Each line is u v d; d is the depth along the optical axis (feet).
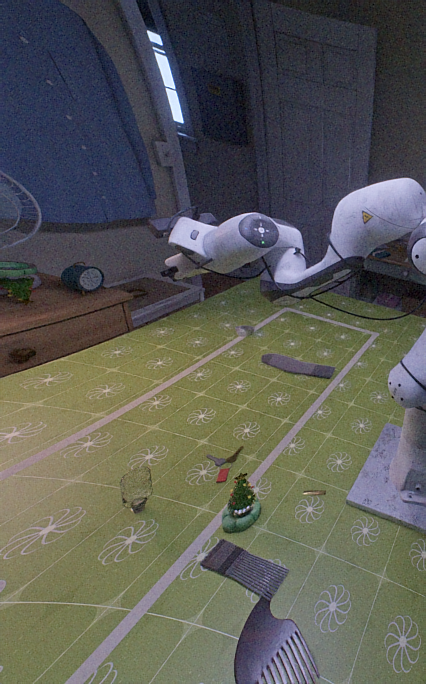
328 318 5.639
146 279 6.734
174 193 7.250
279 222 2.690
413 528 2.969
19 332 4.291
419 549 2.860
